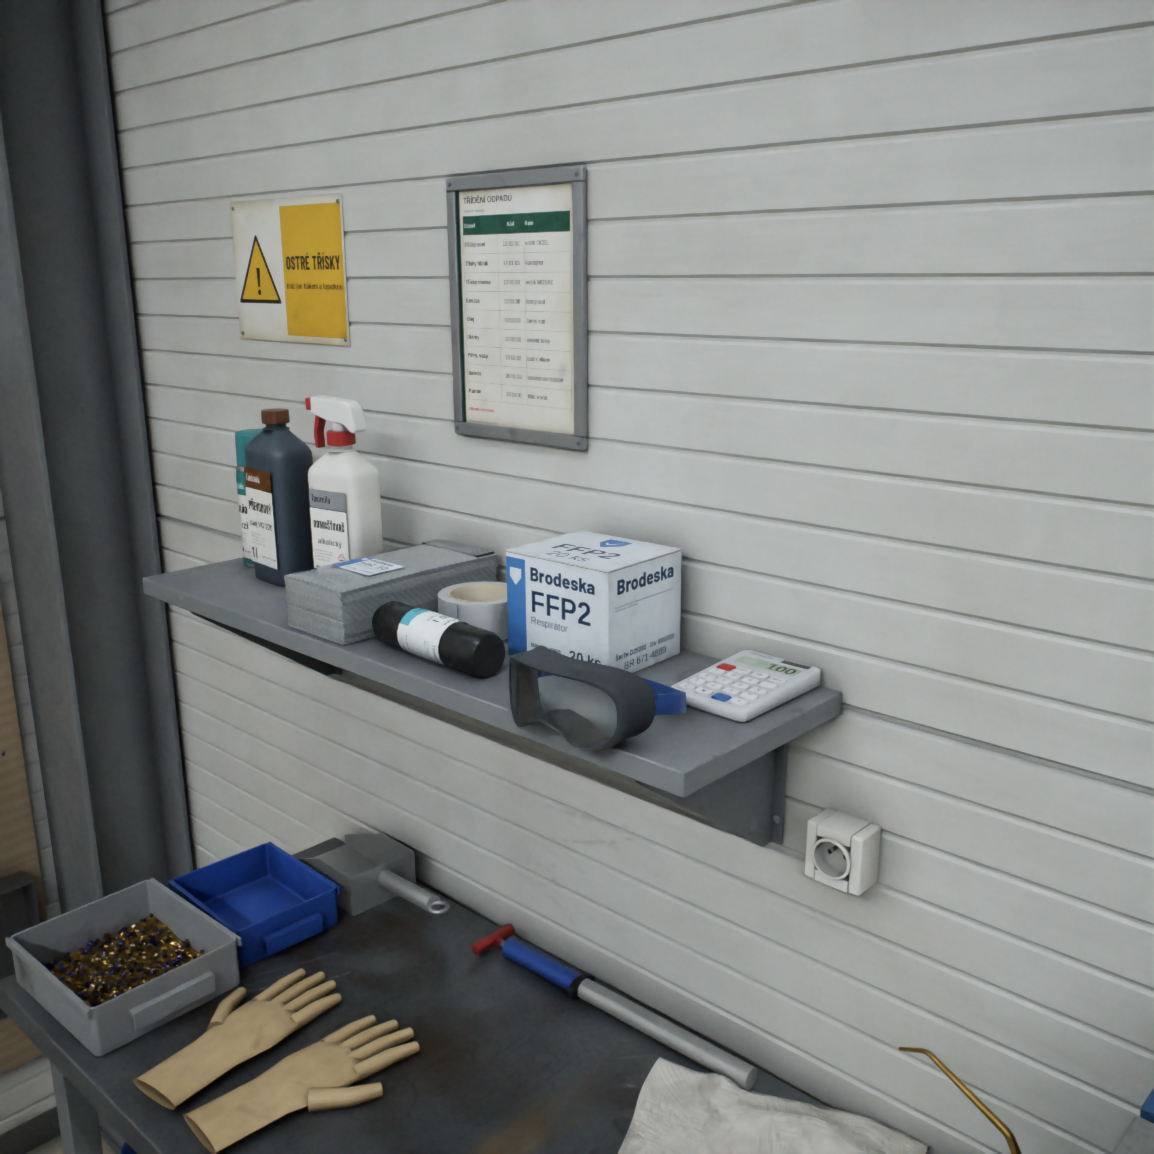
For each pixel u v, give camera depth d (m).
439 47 1.409
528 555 1.254
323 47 1.566
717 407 1.228
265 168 1.711
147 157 1.939
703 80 1.160
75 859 2.243
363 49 1.507
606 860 1.492
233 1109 1.259
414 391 1.573
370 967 1.551
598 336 1.327
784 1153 1.217
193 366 1.970
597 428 1.353
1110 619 0.987
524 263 1.376
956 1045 1.179
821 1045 1.303
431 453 1.574
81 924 1.578
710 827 1.355
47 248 2.019
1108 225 0.926
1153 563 0.954
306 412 1.763
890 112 1.033
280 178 1.690
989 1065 1.157
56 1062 1.410
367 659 1.299
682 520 1.292
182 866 2.355
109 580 2.209
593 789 1.482
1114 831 1.021
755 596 1.243
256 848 1.757
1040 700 1.047
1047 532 1.010
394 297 1.563
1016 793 1.079
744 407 1.204
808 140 1.094
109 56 1.964
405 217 1.515
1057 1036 1.099
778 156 1.119
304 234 1.673
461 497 1.549
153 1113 1.283
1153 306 0.915
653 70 1.199
